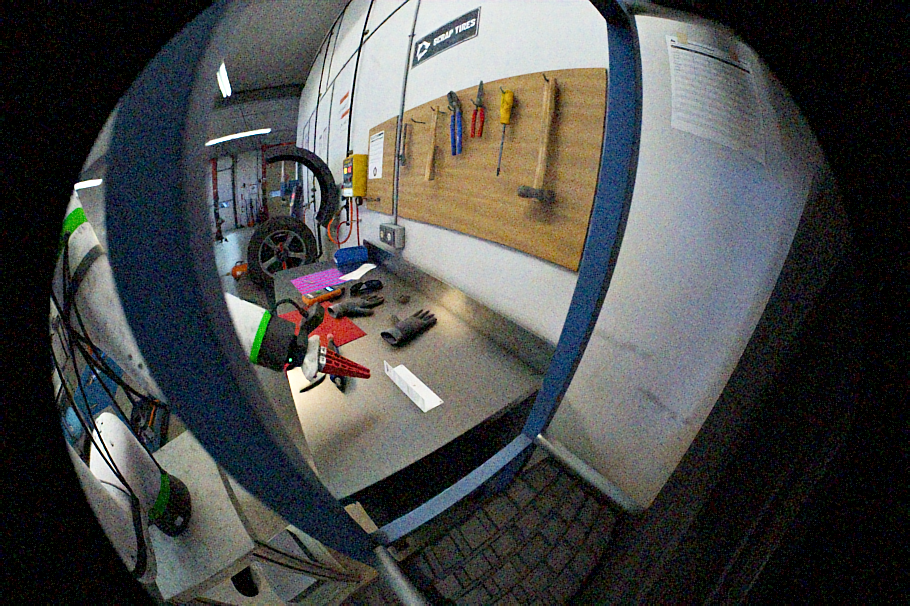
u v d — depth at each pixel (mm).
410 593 192
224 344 67
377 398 555
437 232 933
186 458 289
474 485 379
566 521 332
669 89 204
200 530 180
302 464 132
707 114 171
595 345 563
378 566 220
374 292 1047
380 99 974
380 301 959
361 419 498
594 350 569
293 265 2239
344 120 1433
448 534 318
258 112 3899
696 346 359
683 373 391
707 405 346
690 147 243
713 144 198
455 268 911
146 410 817
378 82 941
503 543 296
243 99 2495
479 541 302
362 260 1405
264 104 3540
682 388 396
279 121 5316
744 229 216
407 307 952
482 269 804
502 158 589
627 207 241
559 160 472
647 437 482
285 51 1640
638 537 206
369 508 494
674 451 419
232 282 3247
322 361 432
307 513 127
